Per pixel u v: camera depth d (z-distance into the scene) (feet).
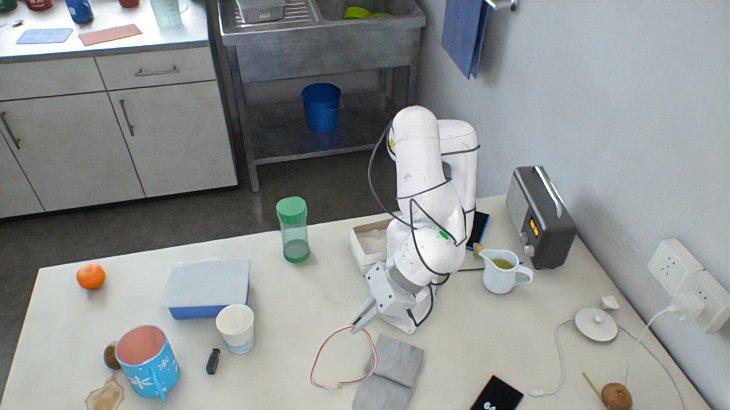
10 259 7.727
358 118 9.346
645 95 3.739
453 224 3.011
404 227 3.504
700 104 3.305
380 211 8.525
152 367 3.387
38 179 7.629
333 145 8.742
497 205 5.033
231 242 4.653
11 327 6.871
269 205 8.615
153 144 7.675
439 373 3.727
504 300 4.203
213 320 4.046
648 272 3.984
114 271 4.403
